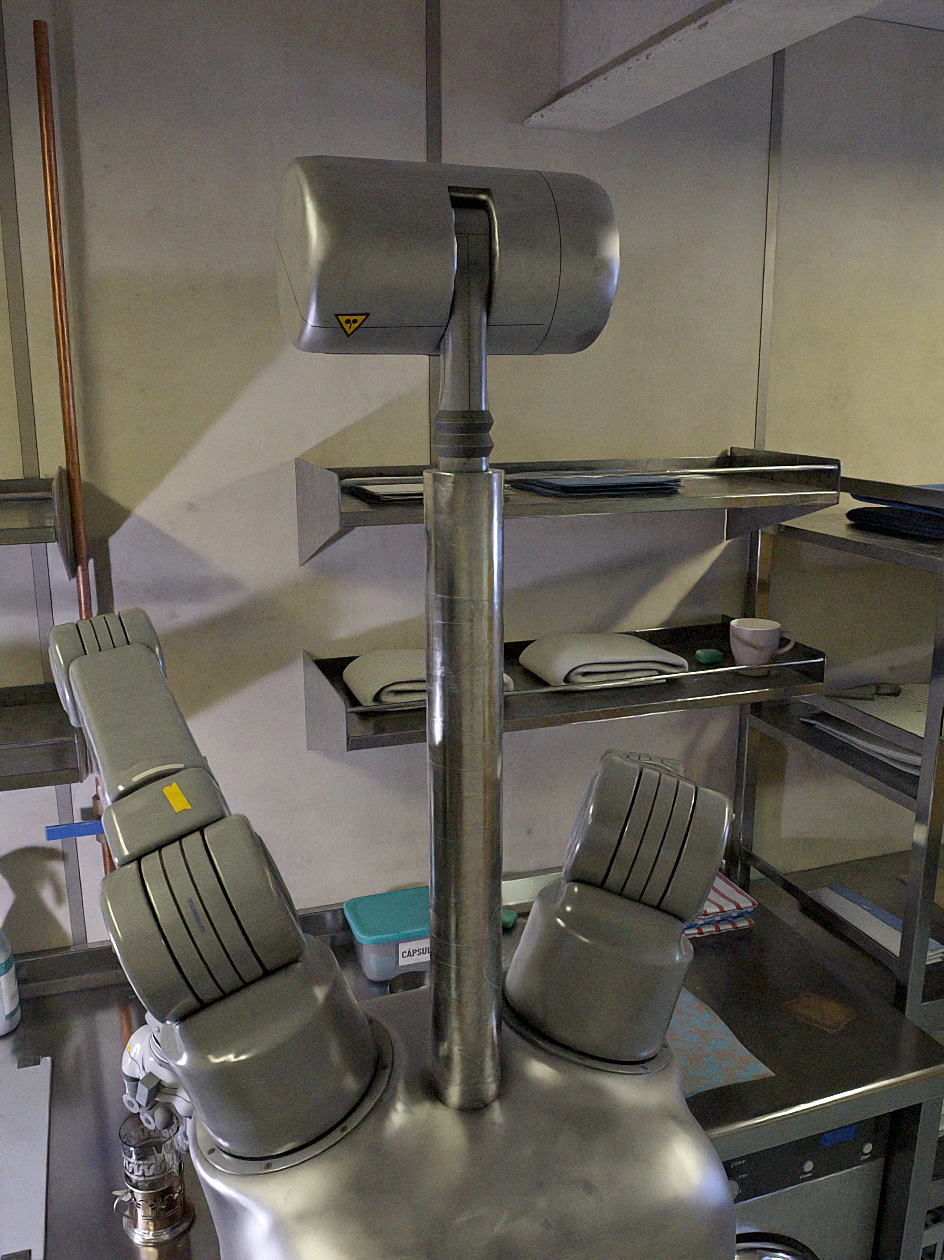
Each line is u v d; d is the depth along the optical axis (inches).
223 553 62.94
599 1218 27.06
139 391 59.30
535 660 65.85
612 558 71.81
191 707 64.35
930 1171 60.00
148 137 56.47
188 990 26.90
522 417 67.36
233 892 27.01
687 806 32.08
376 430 64.37
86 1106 53.93
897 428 77.40
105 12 54.38
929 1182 60.21
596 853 31.80
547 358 67.03
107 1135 51.84
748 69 67.18
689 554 73.79
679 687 64.24
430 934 29.48
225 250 59.14
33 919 63.96
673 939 31.99
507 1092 30.69
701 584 74.67
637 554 72.39
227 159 58.07
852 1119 55.23
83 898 64.73
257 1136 28.22
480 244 24.90
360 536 65.53
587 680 63.28
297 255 24.41
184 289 58.88
